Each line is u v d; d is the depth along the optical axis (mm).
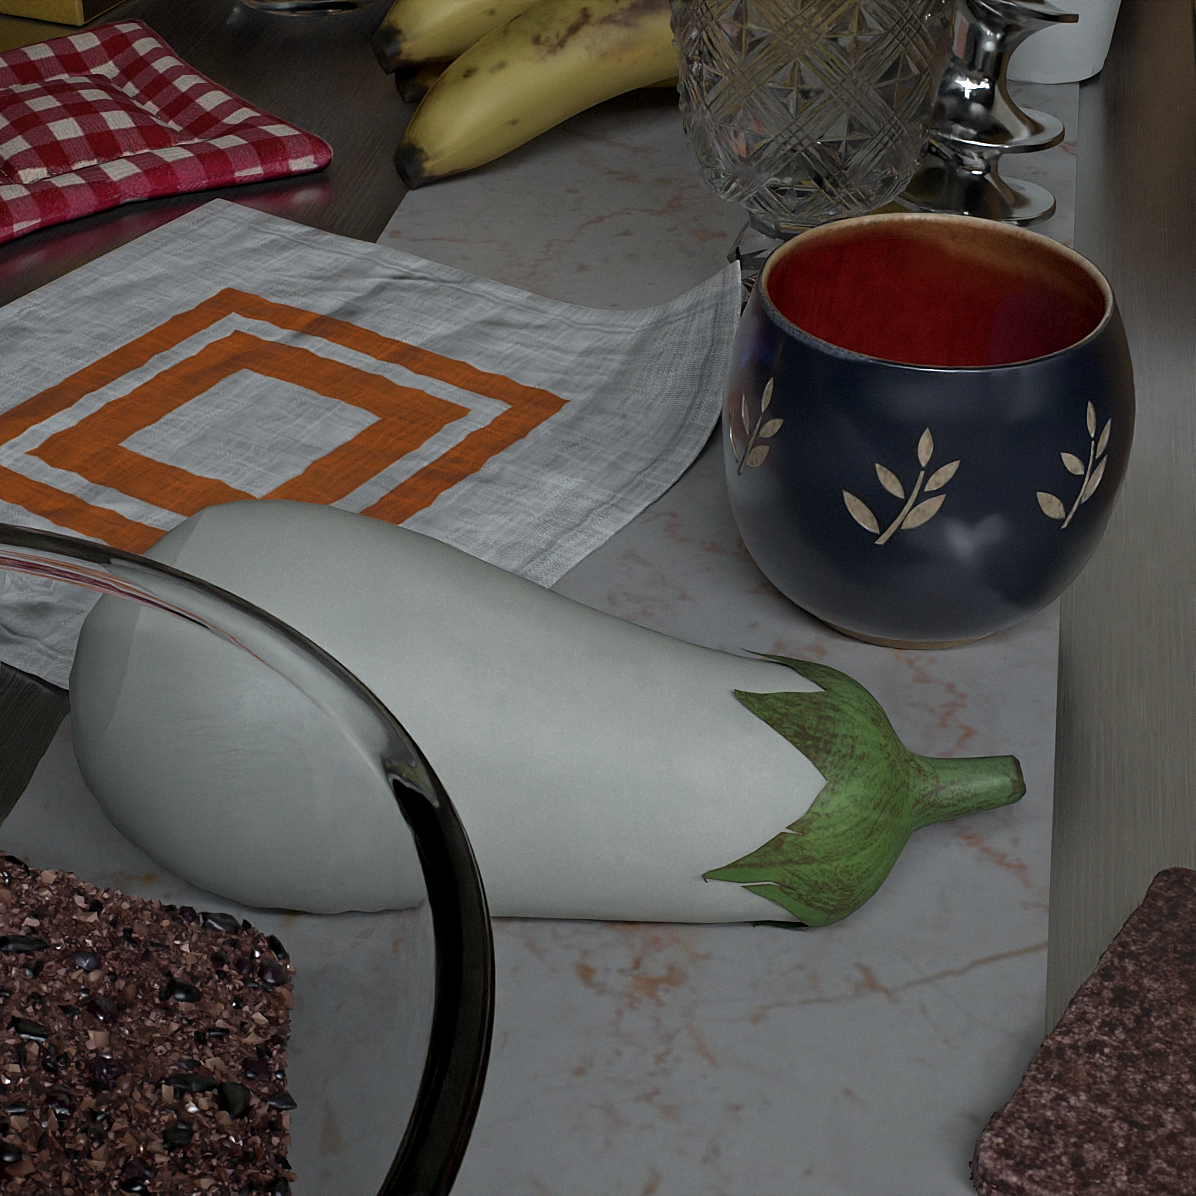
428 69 791
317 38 872
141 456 610
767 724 432
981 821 488
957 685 528
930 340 573
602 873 430
